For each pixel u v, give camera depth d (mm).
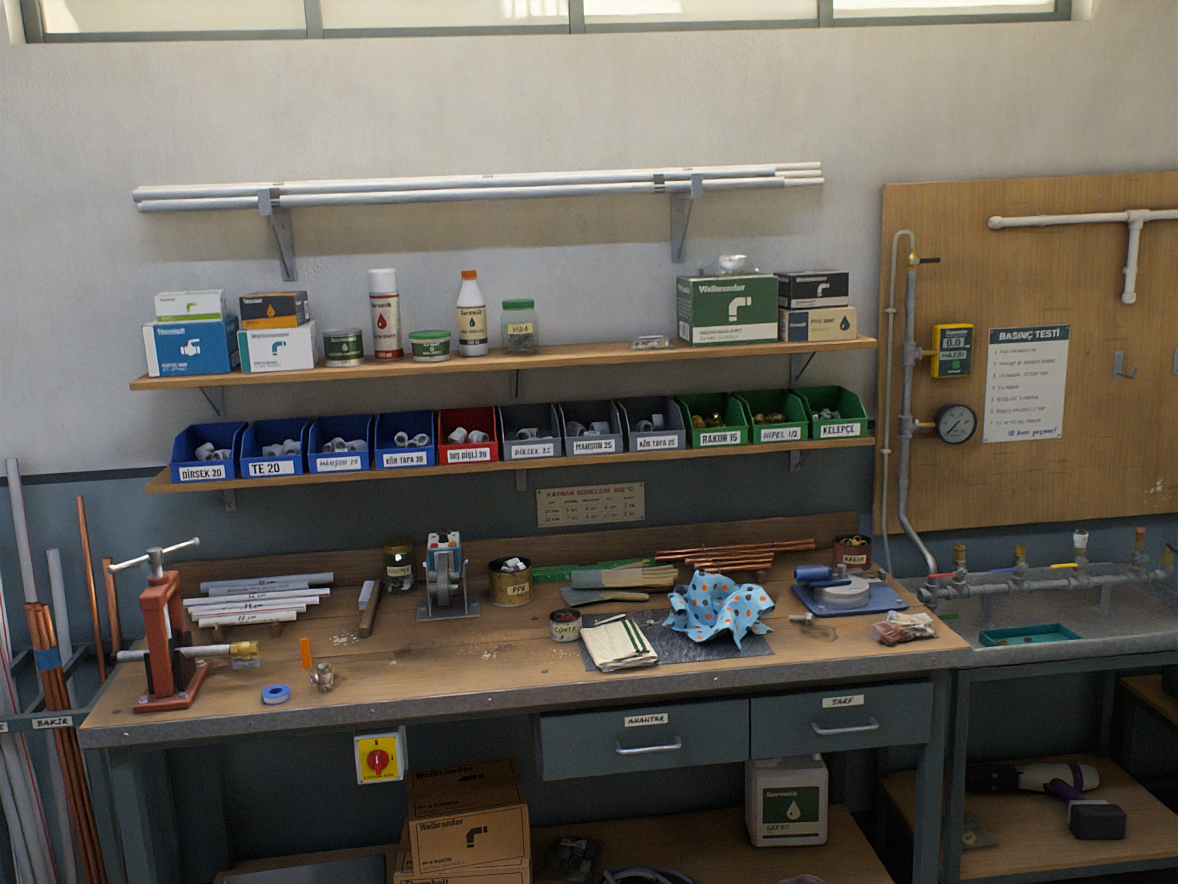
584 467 2469
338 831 2618
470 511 2460
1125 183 2425
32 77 2127
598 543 2492
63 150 2166
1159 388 2560
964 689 2210
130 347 2276
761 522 2531
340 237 2275
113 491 2346
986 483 2565
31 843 2158
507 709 1953
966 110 2378
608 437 2243
